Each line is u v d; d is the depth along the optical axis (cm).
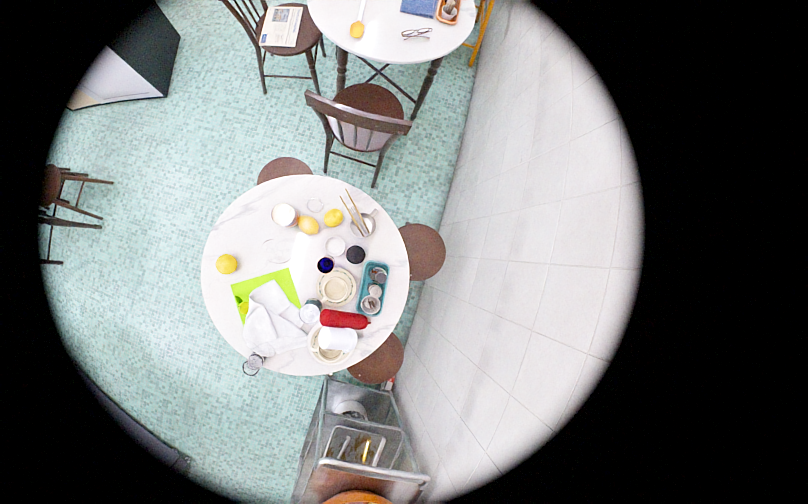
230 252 93.8
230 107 175.7
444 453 83.2
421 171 172.6
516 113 108.6
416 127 174.8
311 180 95.8
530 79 101.5
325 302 90.4
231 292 92.7
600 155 58.3
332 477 81.0
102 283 166.4
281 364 90.9
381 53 99.7
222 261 86.3
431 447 92.8
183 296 166.2
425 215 170.4
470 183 140.8
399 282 93.1
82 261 167.5
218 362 163.1
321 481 80.8
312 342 88.7
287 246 94.0
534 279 73.1
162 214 170.1
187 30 180.9
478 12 170.0
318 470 78.1
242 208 94.9
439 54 99.8
